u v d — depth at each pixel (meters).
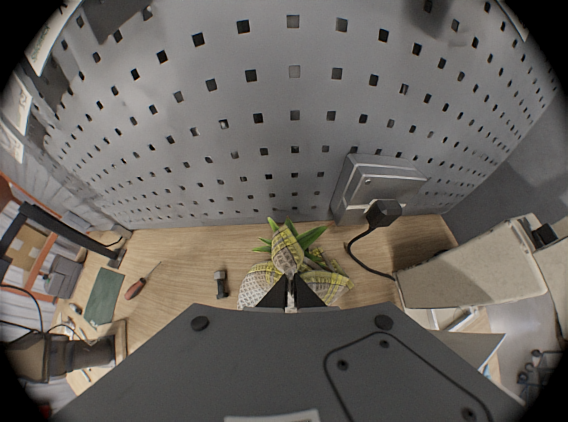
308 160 0.146
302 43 0.053
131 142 0.094
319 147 0.132
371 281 0.204
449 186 0.165
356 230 0.270
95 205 0.170
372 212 0.140
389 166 0.117
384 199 0.135
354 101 0.088
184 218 0.244
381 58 0.053
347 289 0.200
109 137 0.077
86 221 0.225
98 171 0.106
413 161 0.135
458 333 0.053
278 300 0.068
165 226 0.272
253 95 0.086
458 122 0.072
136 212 0.213
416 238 0.243
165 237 0.285
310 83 0.079
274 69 0.069
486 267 0.051
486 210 0.141
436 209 0.238
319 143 0.127
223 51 0.053
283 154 0.139
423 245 0.230
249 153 0.136
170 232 0.294
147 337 0.143
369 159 0.123
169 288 0.209
